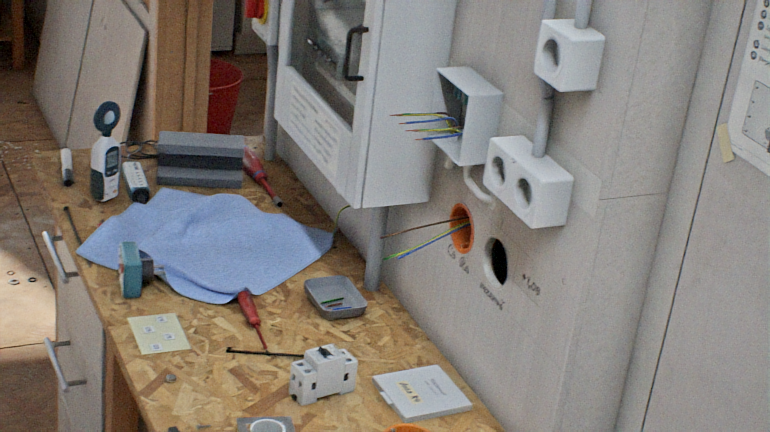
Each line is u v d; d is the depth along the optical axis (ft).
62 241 7.689
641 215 5.099
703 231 4.938
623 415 5.546
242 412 5.706
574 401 5.428
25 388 10.360
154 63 11.931
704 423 5.044
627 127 4.861
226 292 6.522
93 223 7.087
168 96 12.068
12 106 15.242
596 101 4.918
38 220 12.852
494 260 6.402
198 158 7.694
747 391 4.793
